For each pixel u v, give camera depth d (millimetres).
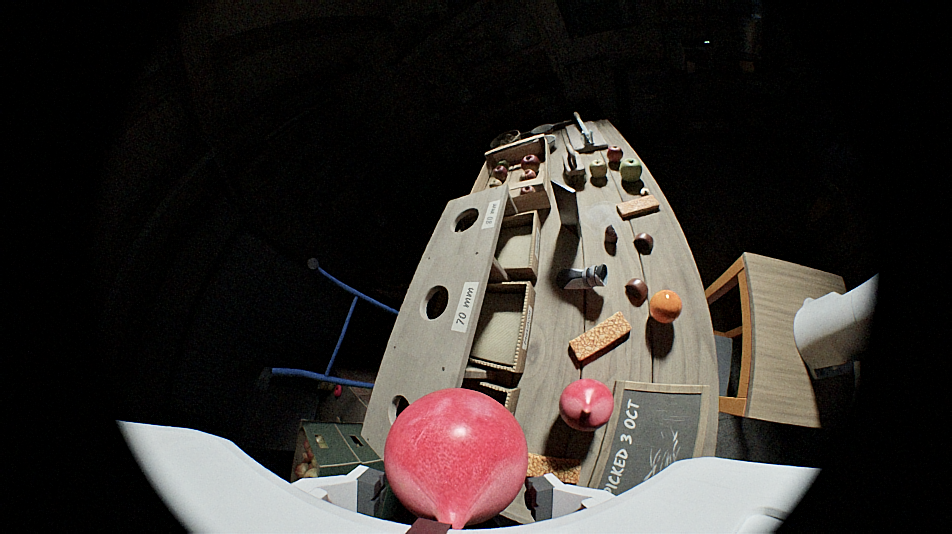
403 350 311
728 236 625
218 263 959
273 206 1587
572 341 302
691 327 200
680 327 213
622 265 335
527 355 342
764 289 132
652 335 240
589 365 274
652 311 233
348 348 2031
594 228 417
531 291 377
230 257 1121
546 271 426
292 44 486
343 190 2552
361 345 1914
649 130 1286
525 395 298
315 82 1097
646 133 1331
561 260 421
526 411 279
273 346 1512
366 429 242
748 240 511
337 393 837
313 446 306
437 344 283
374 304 659
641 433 160
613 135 575
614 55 1002
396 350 319
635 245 338
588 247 401
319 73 1092
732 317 467
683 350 192
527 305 349
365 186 2890
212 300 875
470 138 1972
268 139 1086
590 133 545
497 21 942
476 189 707
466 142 2033
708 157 896
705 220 773
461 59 1490
